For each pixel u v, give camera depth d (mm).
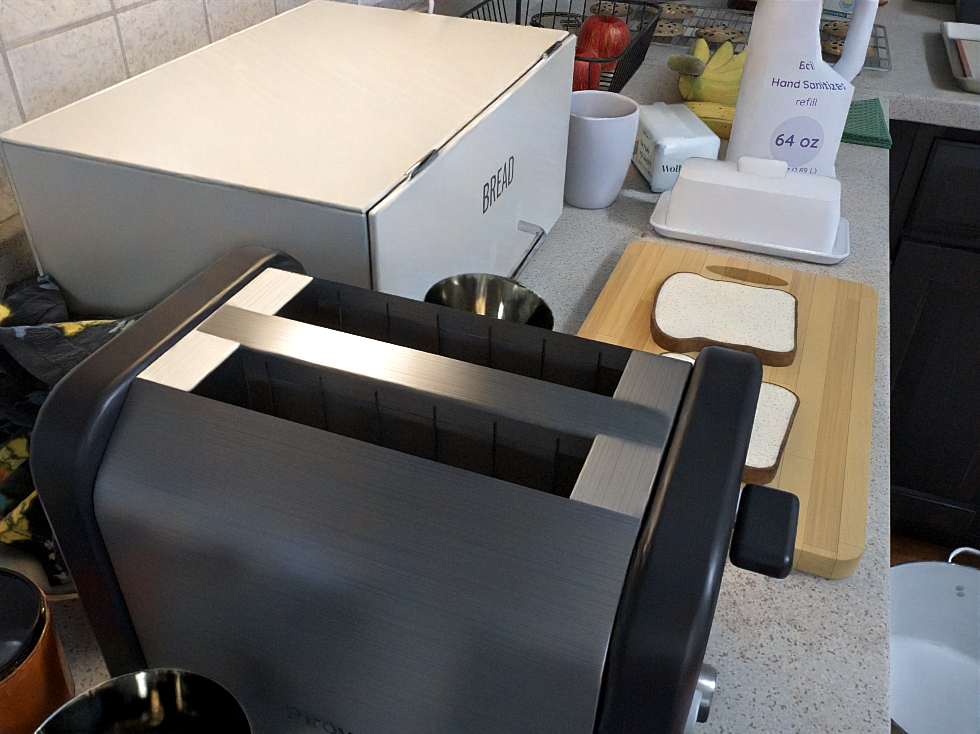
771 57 861
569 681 278
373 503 297
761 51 866
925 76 1290
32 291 562
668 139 891
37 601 351
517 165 680
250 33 726
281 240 494
